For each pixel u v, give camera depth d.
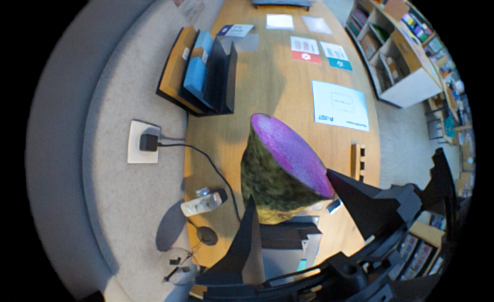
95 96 0.084
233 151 0.349
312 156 0.129
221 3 0.367
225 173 0.352
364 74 0.281
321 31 0.305
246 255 0.059
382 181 0.996
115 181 0.146
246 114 0.346
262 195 0.111
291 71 0.327
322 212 0.307
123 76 0.129
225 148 0.353
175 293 0.231
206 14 0.301
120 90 0.133
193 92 0.248
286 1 0.283
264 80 0.339
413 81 0.358
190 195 0.369
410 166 0.877
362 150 0.265
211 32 0.380
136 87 0.169
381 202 0.053
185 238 0.352
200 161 0.364
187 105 0.292
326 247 0.299
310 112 0.318
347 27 0.937
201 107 0.314
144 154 0.213
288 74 0.328
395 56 0.499
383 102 0.983
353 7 0.509
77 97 0.052
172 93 0.221
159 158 0.269
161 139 0.272
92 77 0.068
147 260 0.178
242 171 0.120
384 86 0.827
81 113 0.070
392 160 0.967
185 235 0.355
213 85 0.288
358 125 0.290
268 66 0.338
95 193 0.100
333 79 0.305
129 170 0.181
